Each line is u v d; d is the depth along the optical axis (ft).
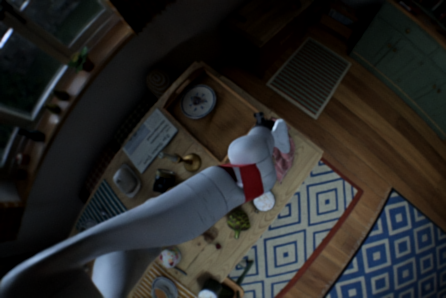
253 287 4.405
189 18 3.211
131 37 2.386
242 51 4.633
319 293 4.444
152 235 0.480
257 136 0.897
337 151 5.155
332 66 5.618
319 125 5.289
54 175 2.378
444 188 5.109
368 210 4.903
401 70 4.677
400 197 4.982
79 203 3.383
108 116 3.055
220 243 2.313
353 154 5.161
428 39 3.291
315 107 5.331
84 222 2.208
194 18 3.317
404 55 4.216
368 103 5.470
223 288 2.907
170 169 2.450
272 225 4.730
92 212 2.251
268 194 2.135
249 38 3.912
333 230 4.759
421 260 4.644
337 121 5.311
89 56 2.242
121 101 3.153
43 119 2.015
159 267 2.192
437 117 4.887
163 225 0.504
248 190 0.790
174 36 3.249
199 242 2.301
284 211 4.806
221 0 3.496
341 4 4.828
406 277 4.539
